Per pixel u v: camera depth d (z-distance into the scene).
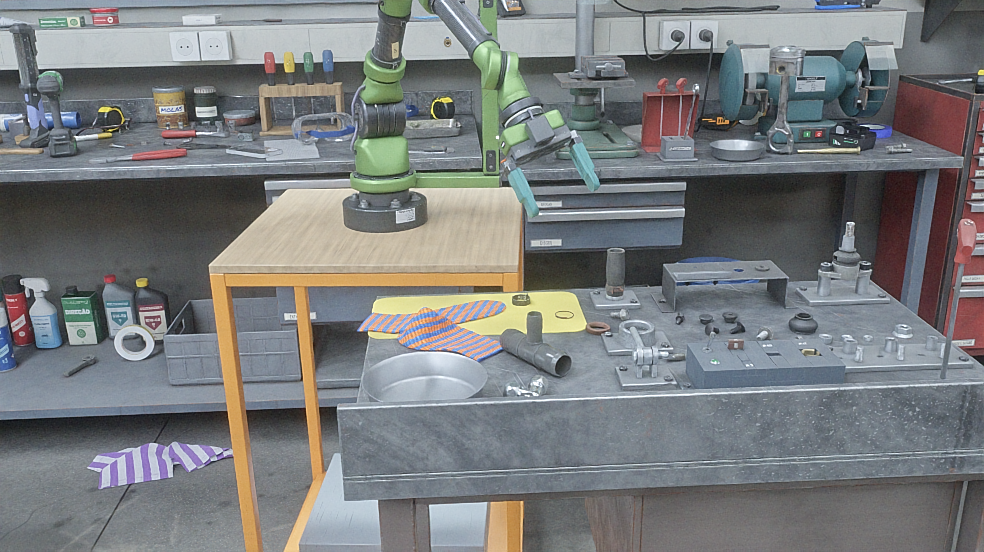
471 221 1.825
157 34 2.755
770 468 0.964
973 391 0.945
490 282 1.584
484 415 0.925
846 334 1.263
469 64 3.009
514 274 1.575
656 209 2.568
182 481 2.592
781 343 1.137
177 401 2.684
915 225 2.667
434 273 1.584
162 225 3.141
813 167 2.514
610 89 3.061
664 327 1.298
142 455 2.652
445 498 1.009
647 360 1.118
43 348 3.069
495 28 1.714
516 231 1.754
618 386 1.125
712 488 1.022
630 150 2.586
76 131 2.875
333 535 1.921
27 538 2.349
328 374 2.834
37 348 3.070
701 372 1.079
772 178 3.196
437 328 1.263
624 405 0.930
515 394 1.074
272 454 2.724
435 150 2.457
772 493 1.078
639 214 2.565
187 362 2.757
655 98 2.685
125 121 3.001
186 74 2.974
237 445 1.717
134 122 3.004
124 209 3.115
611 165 2.507
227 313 1.625
